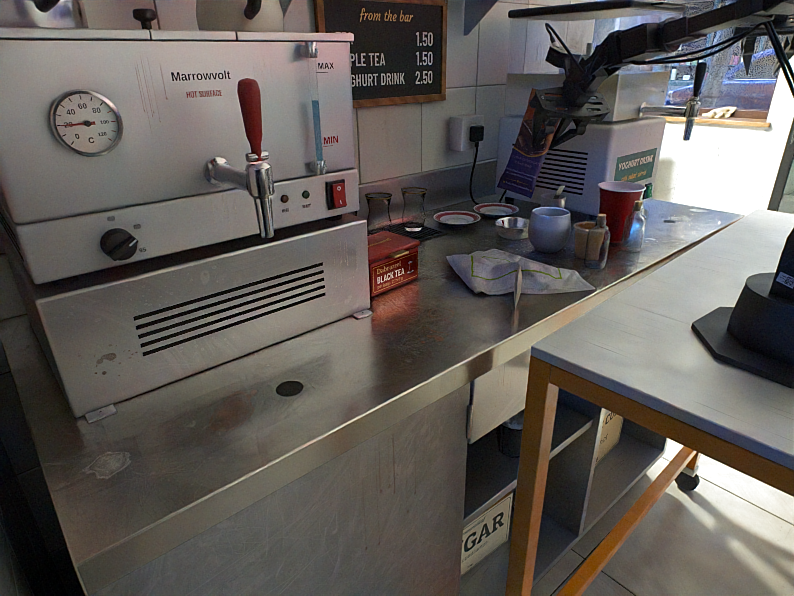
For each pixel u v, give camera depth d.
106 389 0.602
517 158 1.020
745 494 1.633
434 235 1.173
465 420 0.776
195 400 0.620
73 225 0.538
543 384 0.708
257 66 0.611
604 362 0.662
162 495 0.484
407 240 0.923
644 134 1.254
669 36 0.714
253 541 0.568
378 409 0.603
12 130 0.482
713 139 3.854
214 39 0.570
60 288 0.556
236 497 0.505
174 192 0.594
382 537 0.728
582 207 1.267
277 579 0.613
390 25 1.135
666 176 4.183
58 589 0.939
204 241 0.635
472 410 0.768
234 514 0.511
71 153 0.517
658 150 1.329
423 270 0.990
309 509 0.612
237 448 0.542
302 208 0.711
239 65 0.597
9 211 0.506
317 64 0.660
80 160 0.524
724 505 1.595
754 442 0.525
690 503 1.604
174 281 0.616
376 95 1.167
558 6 1.175
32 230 0.516
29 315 0.748
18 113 0.481
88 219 0.545
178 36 0.546
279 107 0.644
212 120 0.597
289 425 0.574
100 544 0.436
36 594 0.631
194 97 0.576
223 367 0.687
